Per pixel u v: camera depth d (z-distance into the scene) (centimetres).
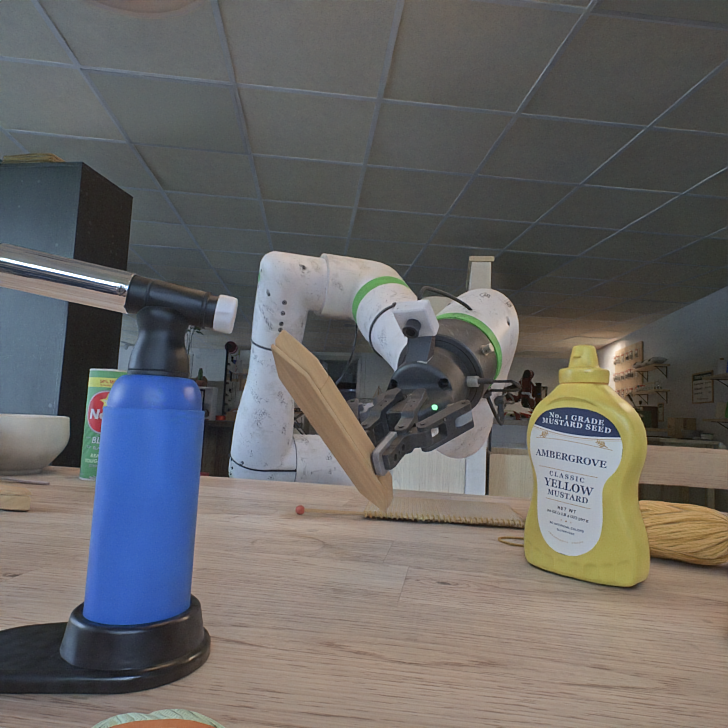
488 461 236.4
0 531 50.5
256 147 286.1
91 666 23.4
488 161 289.3
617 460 42.5
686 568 48.9
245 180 327.5
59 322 219.1
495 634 31.4
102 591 24.6
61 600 33.6
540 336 851.7
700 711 24.0
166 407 25.8
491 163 291.3
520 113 242.4
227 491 81.4
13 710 21.6
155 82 232.1
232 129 267.3
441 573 43.3
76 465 226.9
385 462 44.0
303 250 461.9
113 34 205.0
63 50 215.8
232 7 188.2
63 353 217.3
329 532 56.3
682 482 112.9
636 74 213.6
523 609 35.8
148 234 439.4
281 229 411.7
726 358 508.6
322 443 118.8
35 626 27.6
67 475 91.3
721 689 26.2
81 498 69.8
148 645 24.0
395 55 208.6
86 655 23.6
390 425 50.8
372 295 98.3
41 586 36.0
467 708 23.2
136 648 23.8
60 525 54.0
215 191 346.2
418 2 181.8
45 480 84.4
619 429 42.6
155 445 25.3
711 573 47.6
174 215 393.1
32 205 226.7
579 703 24.1
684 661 29.1
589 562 42.4
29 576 37.9
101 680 23.0
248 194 348.4
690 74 212.3
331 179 320.3
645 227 373.3
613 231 383.6
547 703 24.0
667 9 179.2
